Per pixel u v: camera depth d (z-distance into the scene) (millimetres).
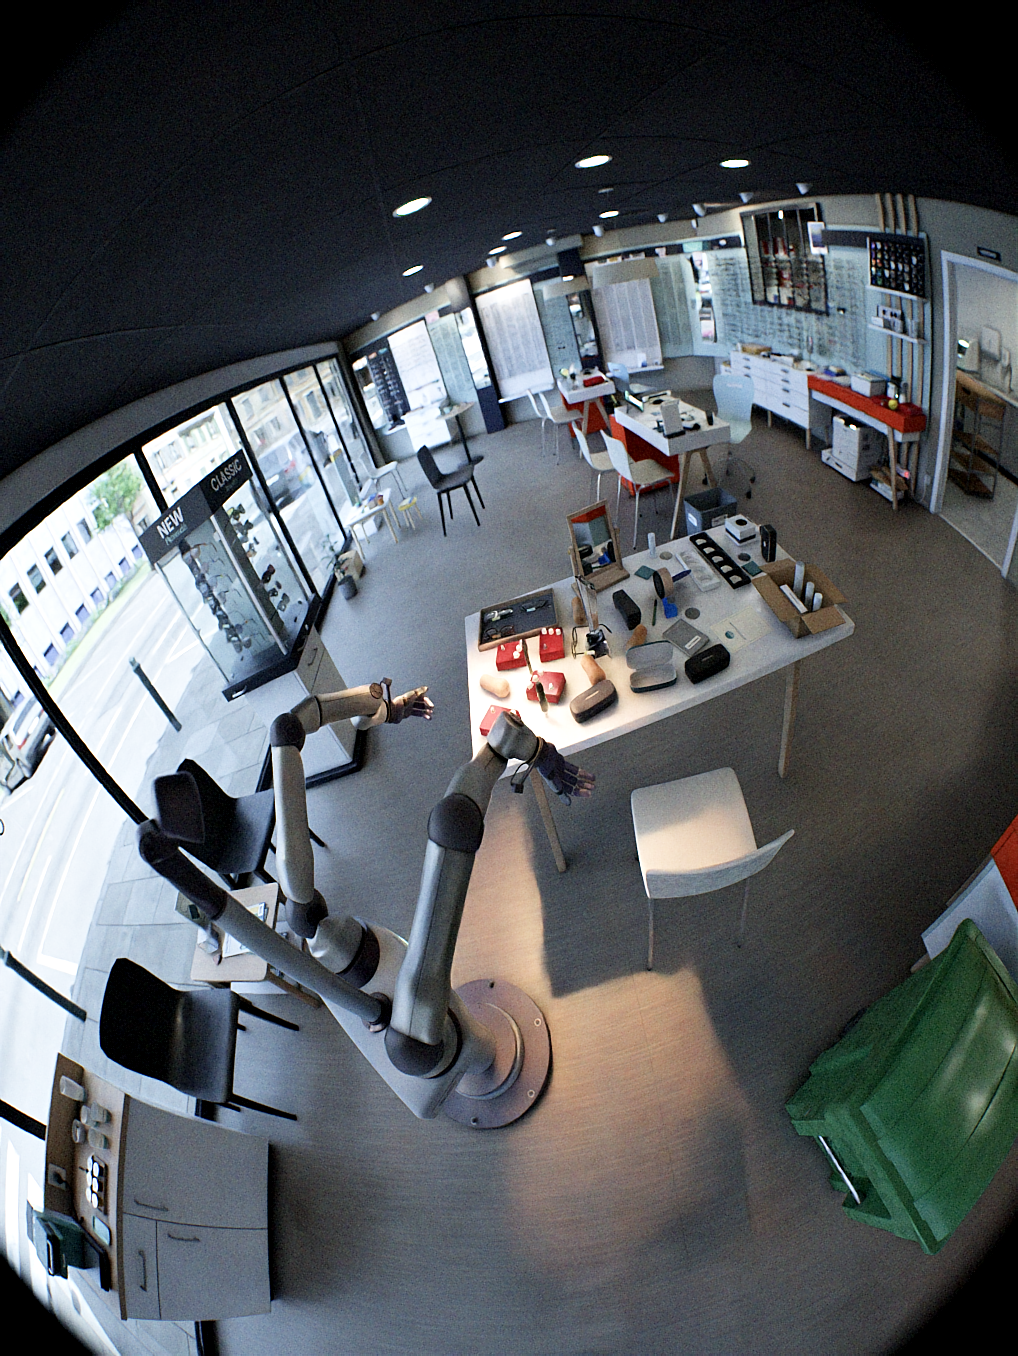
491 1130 1183
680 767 1953
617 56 587
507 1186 1022
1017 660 1258
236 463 1858
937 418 1926
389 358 6730
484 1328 621
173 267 872
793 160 1295
